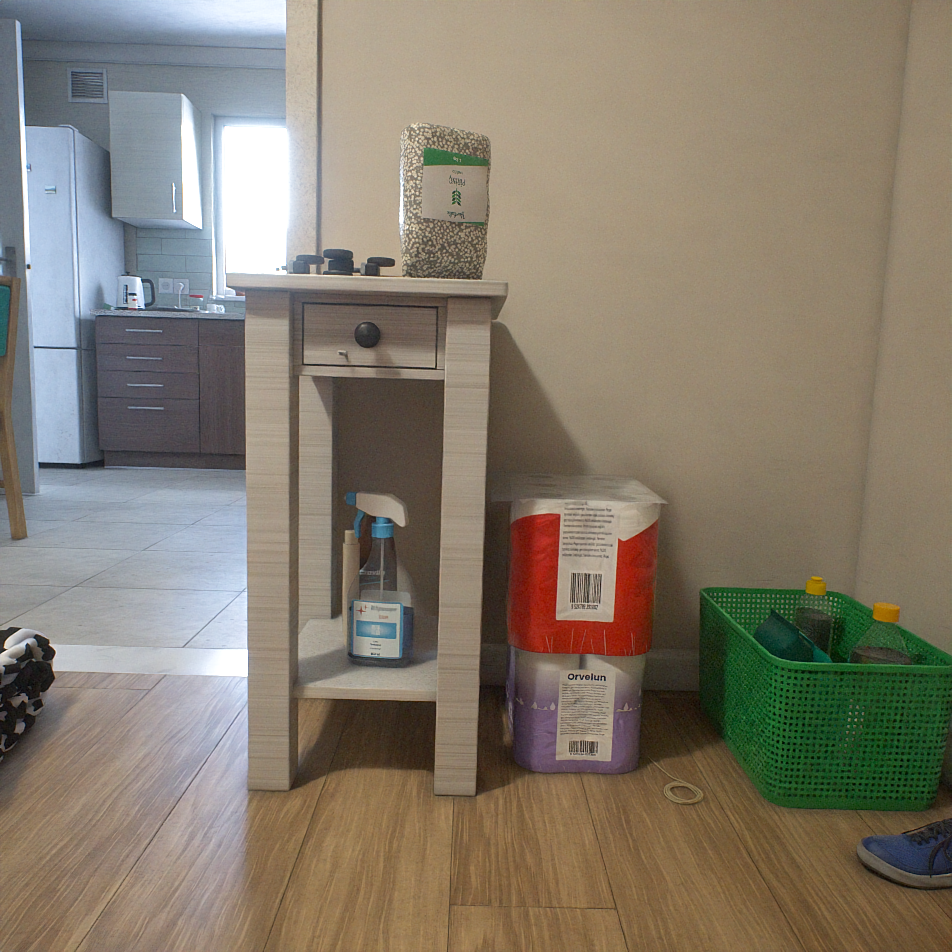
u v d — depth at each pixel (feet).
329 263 3.552
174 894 2.984
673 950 2.773
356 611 3.967
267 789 3.732
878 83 4.675
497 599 5.070
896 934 2.890
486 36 4.628
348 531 4.218
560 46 4.638
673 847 3.388
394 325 3.513
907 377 4.539
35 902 2.916
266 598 3.611
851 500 4.999
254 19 14.357
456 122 4.690
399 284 3.368
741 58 4.652
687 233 4.780
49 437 14.646
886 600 4.692
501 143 4.706
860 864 3.309
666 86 4.670
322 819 3.516
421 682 3.828
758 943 2.821
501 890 3.067
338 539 5.013
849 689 3.623
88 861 3.166
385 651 3.966
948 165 4.206
